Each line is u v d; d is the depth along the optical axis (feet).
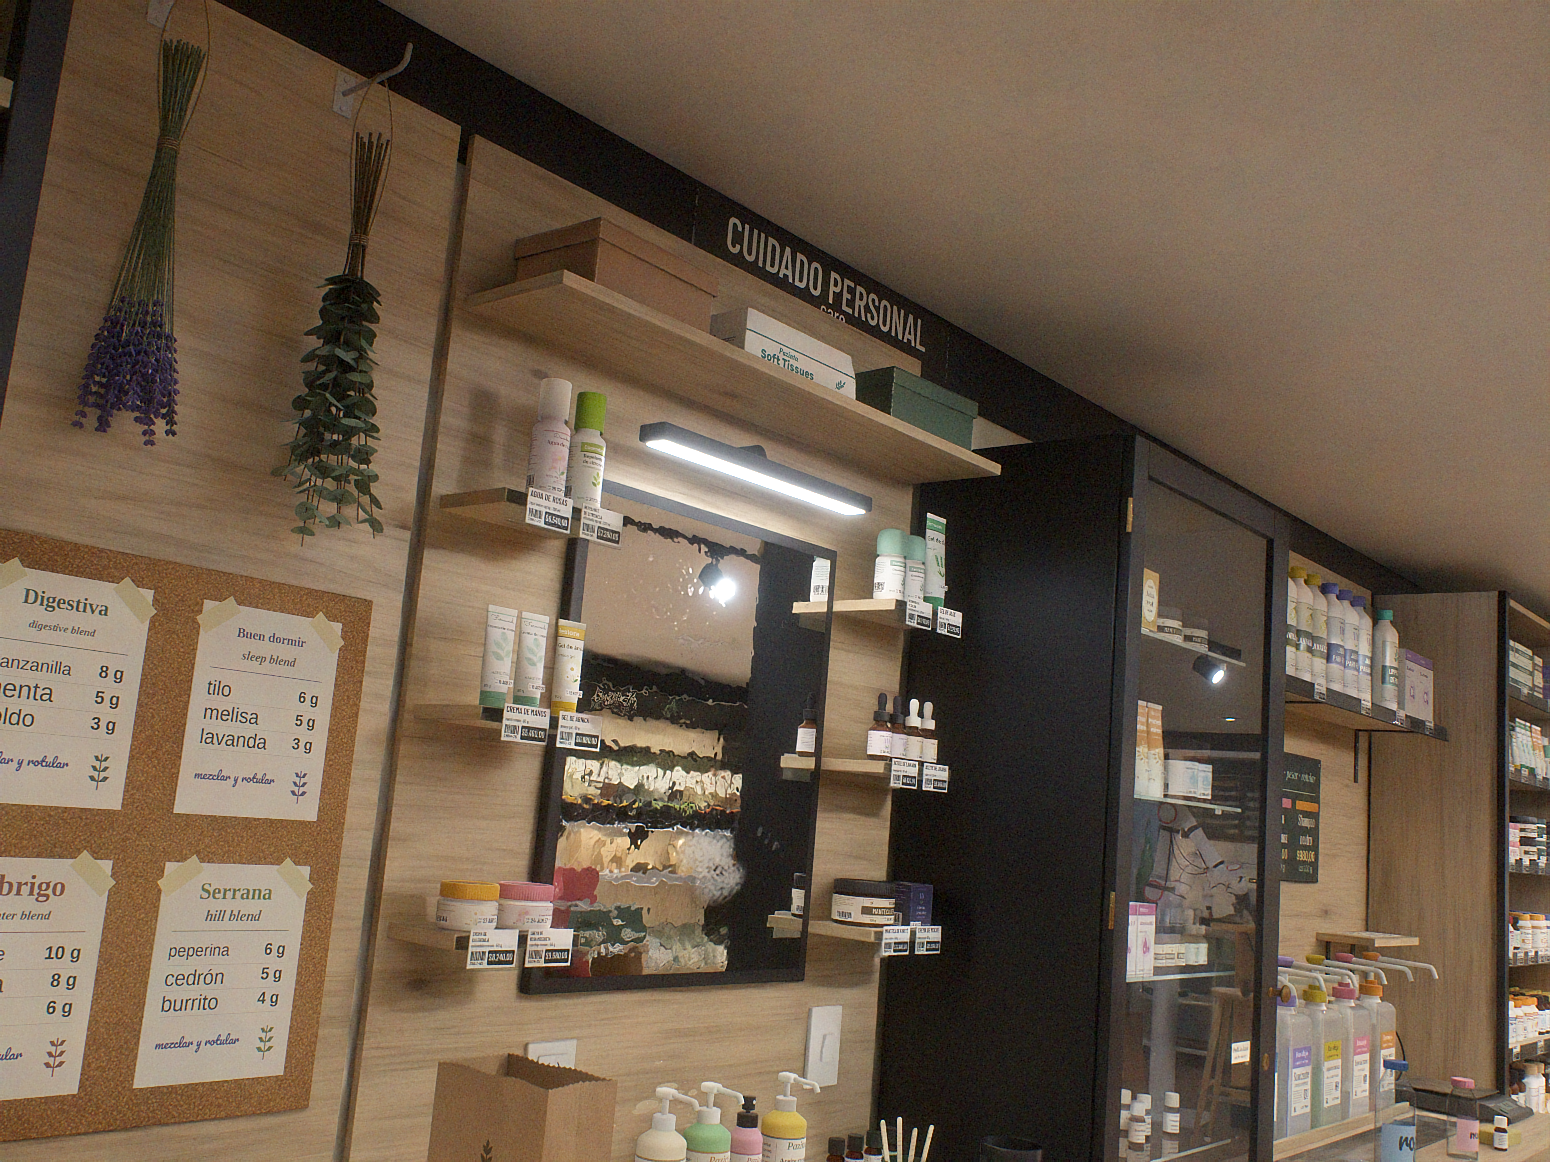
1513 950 12.554
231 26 4.632
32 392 4.114
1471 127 5.362
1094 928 6.456
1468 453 9.539
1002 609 7.060
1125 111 5.458
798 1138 5.951
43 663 4.079
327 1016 4.755
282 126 4.757
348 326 4.600
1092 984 6.416
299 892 4.661
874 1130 6.542
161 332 4.126
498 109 5.510
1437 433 9.158
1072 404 8.891
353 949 4.839
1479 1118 10.708
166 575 4.368
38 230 4.145
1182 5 4.741
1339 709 10.922
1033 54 5.114
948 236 6.748
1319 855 11.677
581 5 5.043
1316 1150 9.225
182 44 4.502
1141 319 7.605
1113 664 6.644
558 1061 5.458
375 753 4.935
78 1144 4.129
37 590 4.074
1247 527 7.787
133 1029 4.237
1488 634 12.388
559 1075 4.010
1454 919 12.172
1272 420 9.177
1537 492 10.359
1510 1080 12.481
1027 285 7.268
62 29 3.542
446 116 5.321
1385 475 10.248
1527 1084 12.961
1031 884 6.697
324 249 4.860
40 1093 4.027
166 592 4.365
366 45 5.066
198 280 4.511
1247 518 7.745
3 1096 3.952
